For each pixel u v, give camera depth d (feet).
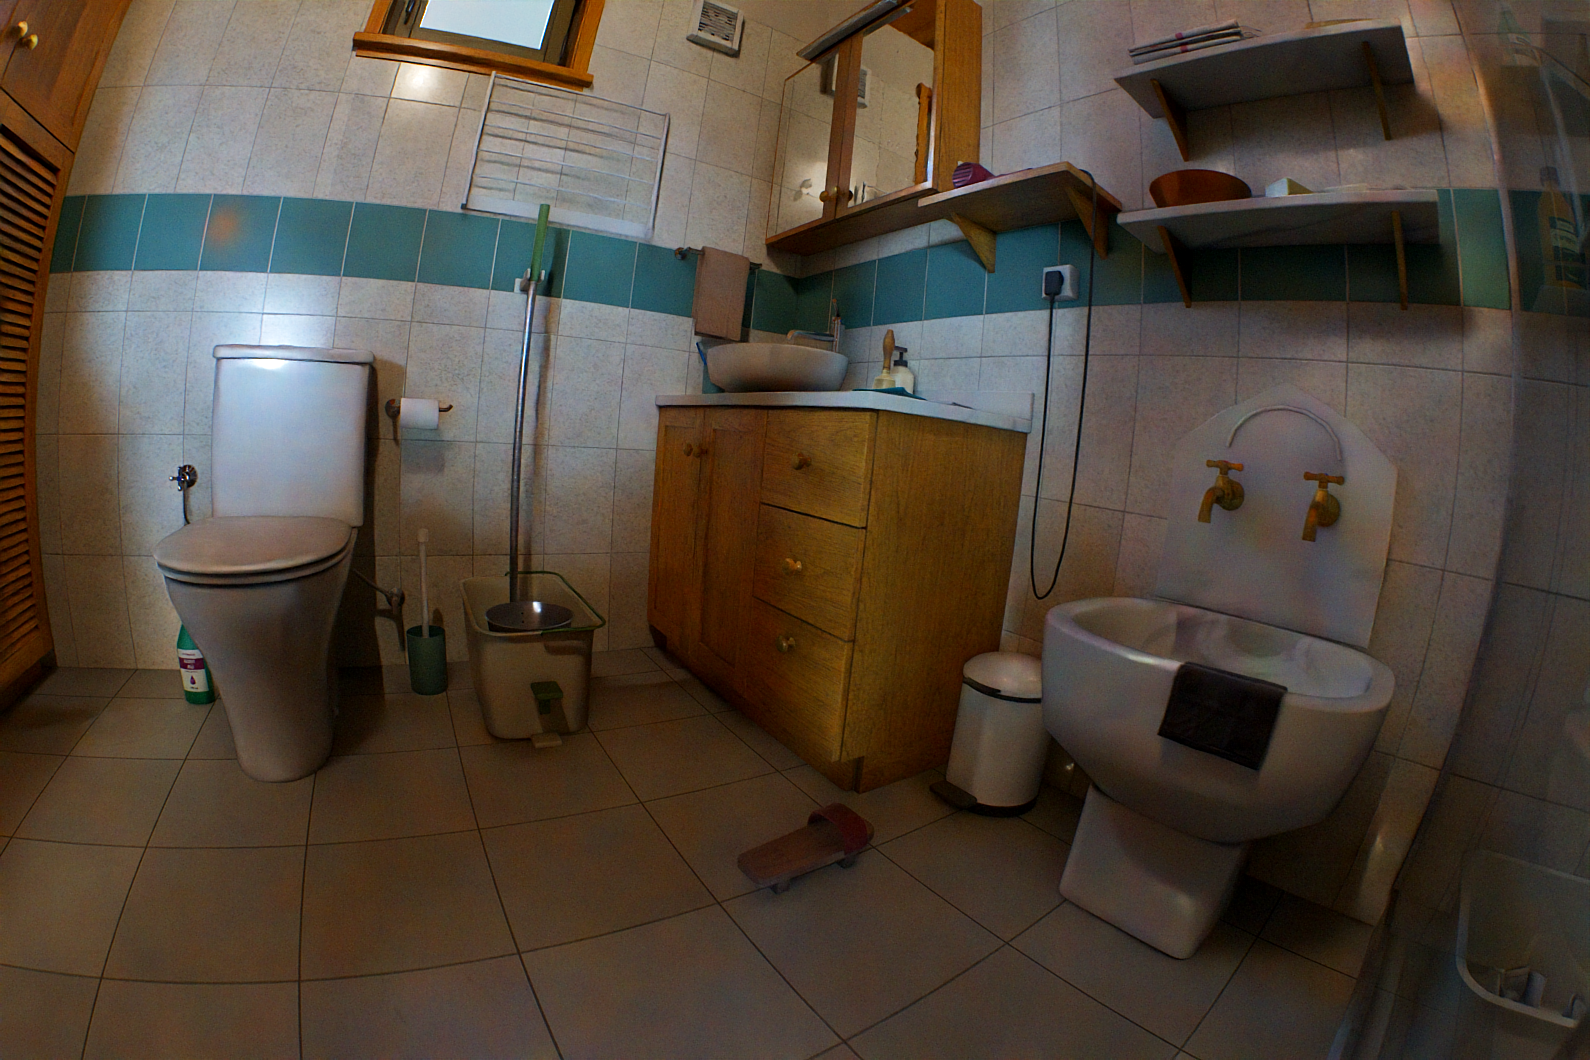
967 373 4.693
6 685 1.805
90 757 2.018
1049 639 2.712
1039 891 2.833
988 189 3.620
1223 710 1.905
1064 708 2.568
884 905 2.731
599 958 2.154
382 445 4.418
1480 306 1.833
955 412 3.732
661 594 5.771
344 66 3.510
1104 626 3.153
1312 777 1.704
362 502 3.943
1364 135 2.185
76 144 2.043
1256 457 2.877
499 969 1.950
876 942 2.459
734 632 4.630
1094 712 2.398
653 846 3.031
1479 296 1.829
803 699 3.864
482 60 4.147
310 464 3.620
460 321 4.647
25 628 2.158
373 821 2.654
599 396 5.494
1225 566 3.024
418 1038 1.476
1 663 1.788
